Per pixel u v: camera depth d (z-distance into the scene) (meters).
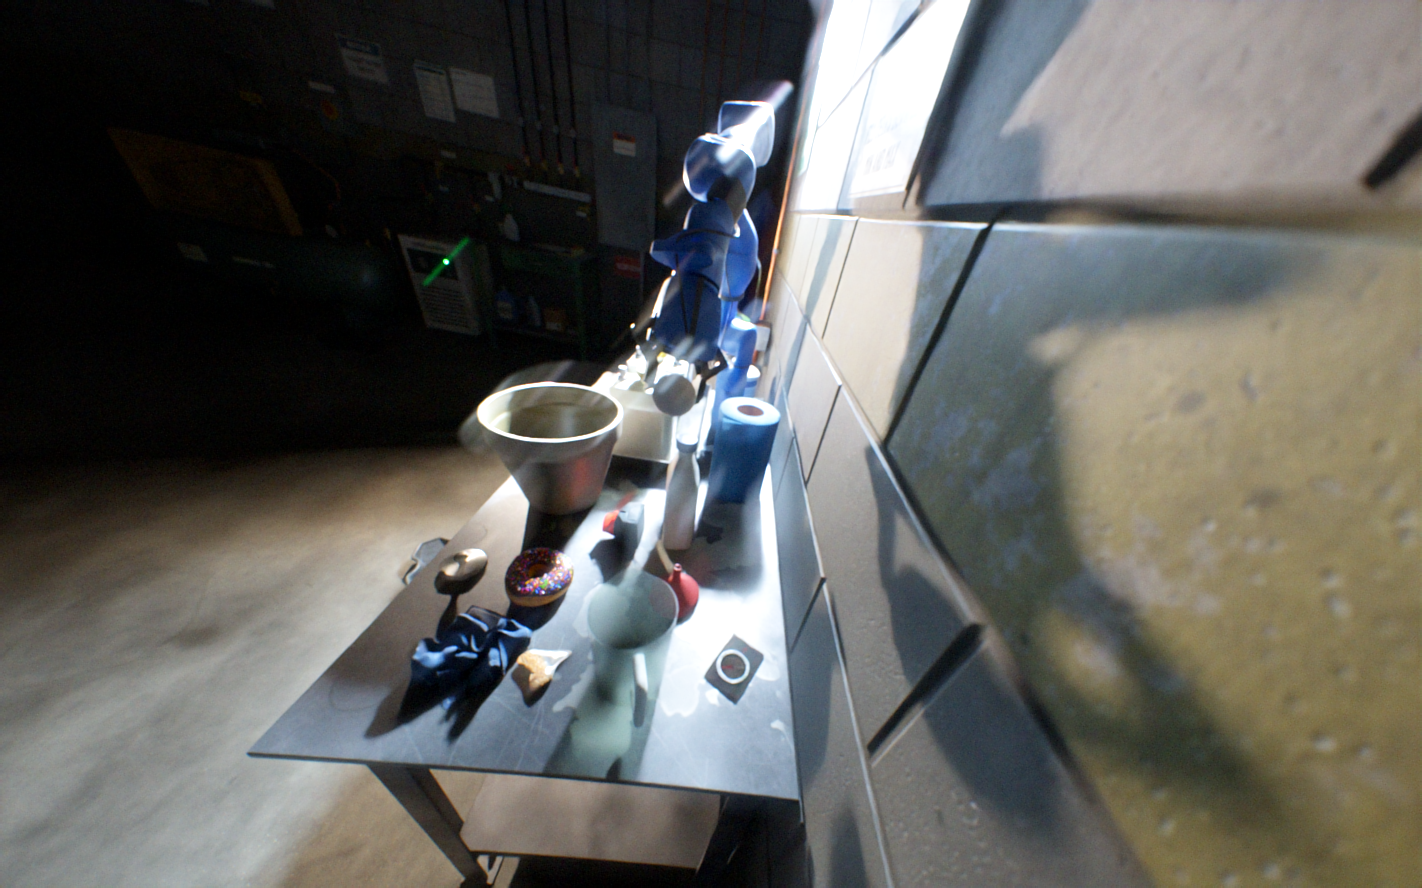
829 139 0.969
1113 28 0.213
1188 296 0.156
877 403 0.425
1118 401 0.173
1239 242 0.144
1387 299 0.111
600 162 3.019
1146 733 0.147
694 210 0.562
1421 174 0.112
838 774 0.386
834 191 0.816
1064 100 0.236
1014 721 0.201
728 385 1.127
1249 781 0.121
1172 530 0.148
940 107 0.402
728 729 0.523
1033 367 0.221
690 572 0.732
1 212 3.239
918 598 0.295
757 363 2.079
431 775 0.710
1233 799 0.124
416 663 0.498
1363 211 0.121
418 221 3.439
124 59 3.004
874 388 0.440
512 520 0.775
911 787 0.274
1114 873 0.153
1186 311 0.155
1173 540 0.147
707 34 2.686
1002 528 0.224
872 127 0.598
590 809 0.896
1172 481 0.150
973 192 0.311
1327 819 0.107
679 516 0.718
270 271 3.072
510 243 3.140
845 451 0.500
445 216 3.405
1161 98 0.181
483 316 3.506
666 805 0.920
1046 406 0.209
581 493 0.775
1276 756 0.117
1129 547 0.160
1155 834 0.141
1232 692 0.127
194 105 3.119
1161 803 0.140
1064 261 0.214
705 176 0.569
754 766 0.494
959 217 0.331
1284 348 0.128
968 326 0.286
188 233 2.992
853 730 0.367
